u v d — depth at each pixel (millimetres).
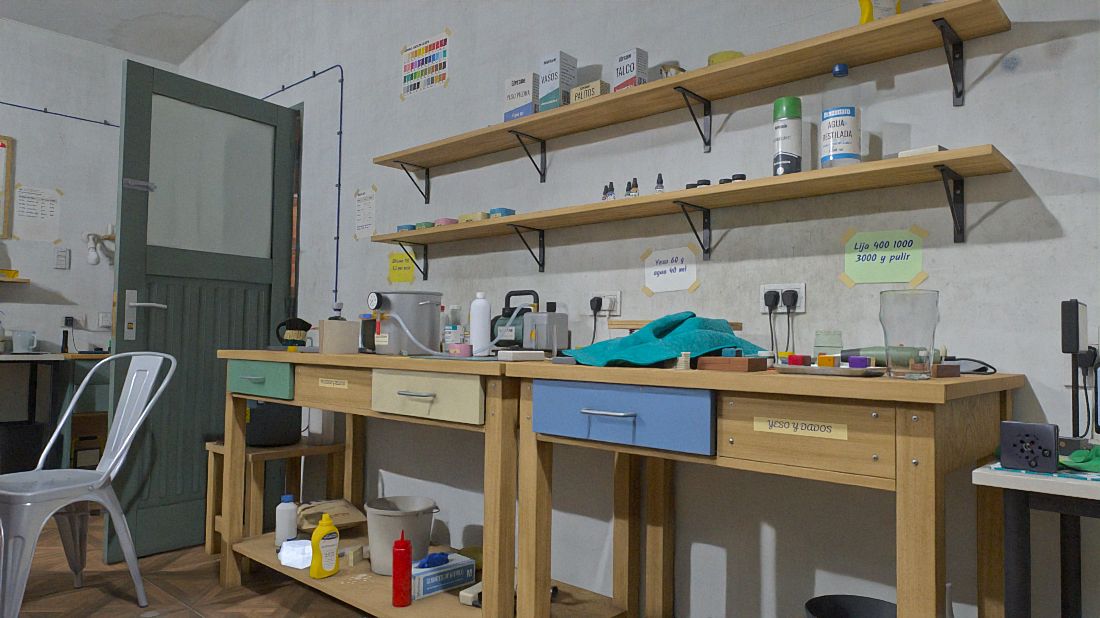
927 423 1076
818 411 1186
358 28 3231
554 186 2392
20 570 2084
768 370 1461
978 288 1549
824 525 1750
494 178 2590
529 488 1617
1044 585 1450
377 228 3069
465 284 2673
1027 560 1000
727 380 1269
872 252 1699
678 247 2059
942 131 1609
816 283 1787
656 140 2125
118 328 2890
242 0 3981
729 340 1685
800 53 1664
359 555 2439
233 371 2593
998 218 1530
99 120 4304
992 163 1447
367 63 3171
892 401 1110
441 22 2832
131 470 2924
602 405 1464
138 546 2942
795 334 1818
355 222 3184
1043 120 1483
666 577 1977
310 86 3497
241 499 2652
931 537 1066
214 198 3234
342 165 3275
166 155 3067
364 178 3151
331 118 3355
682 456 1356
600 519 2208
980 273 1548
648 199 1905
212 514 3025
